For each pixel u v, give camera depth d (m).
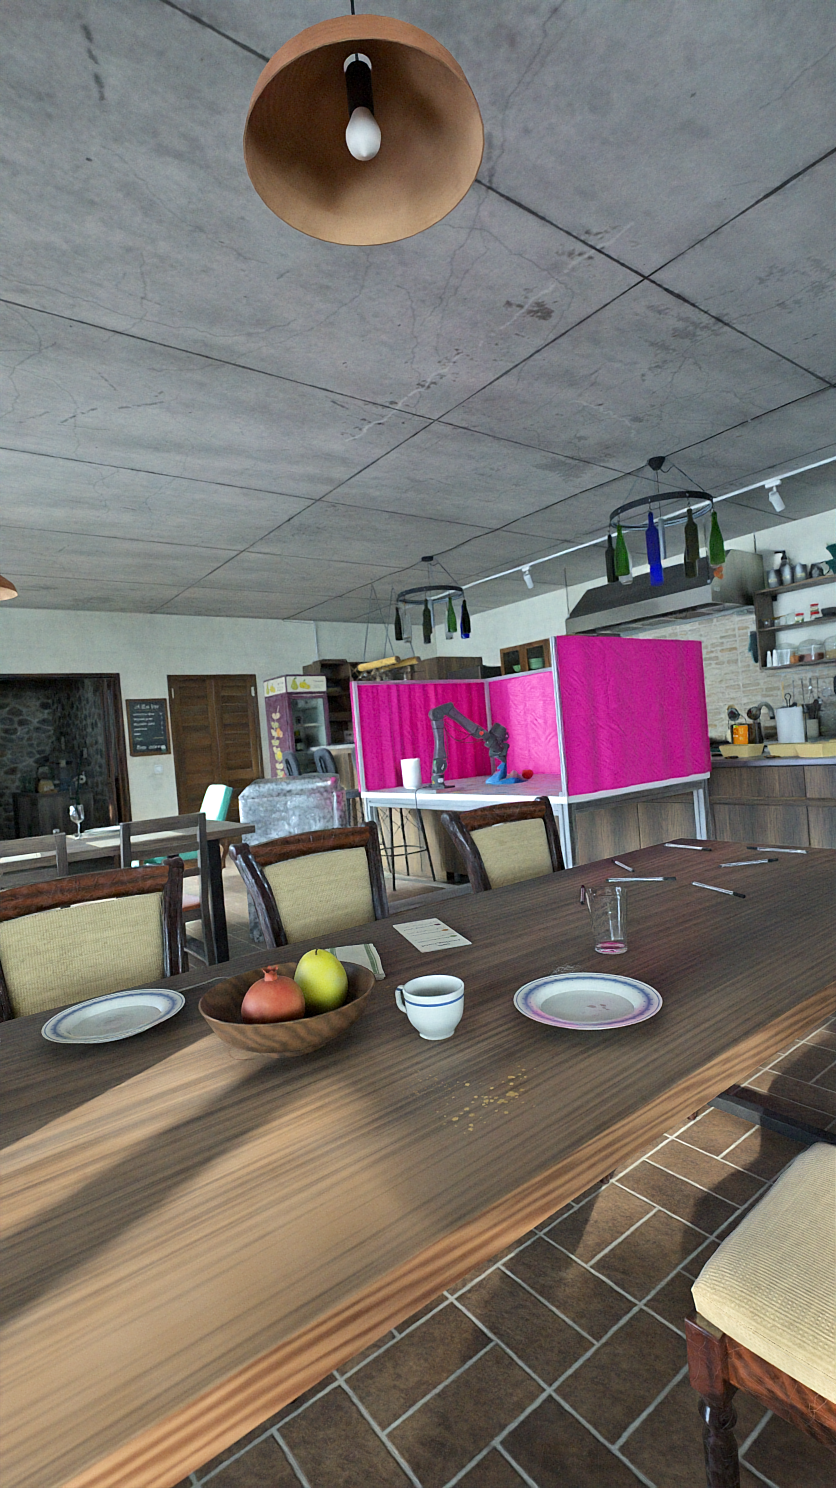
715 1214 1.590
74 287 2.342
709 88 1.797
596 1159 0.662
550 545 6.145
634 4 1.571
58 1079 0.881
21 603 6.646
